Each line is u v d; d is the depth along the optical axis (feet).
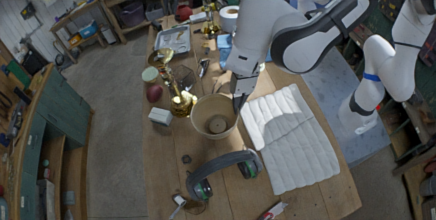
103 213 4.086
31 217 1.871
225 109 2.274
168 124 2.365
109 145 5.304
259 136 2.088
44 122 3.328
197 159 2.103
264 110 2.254
